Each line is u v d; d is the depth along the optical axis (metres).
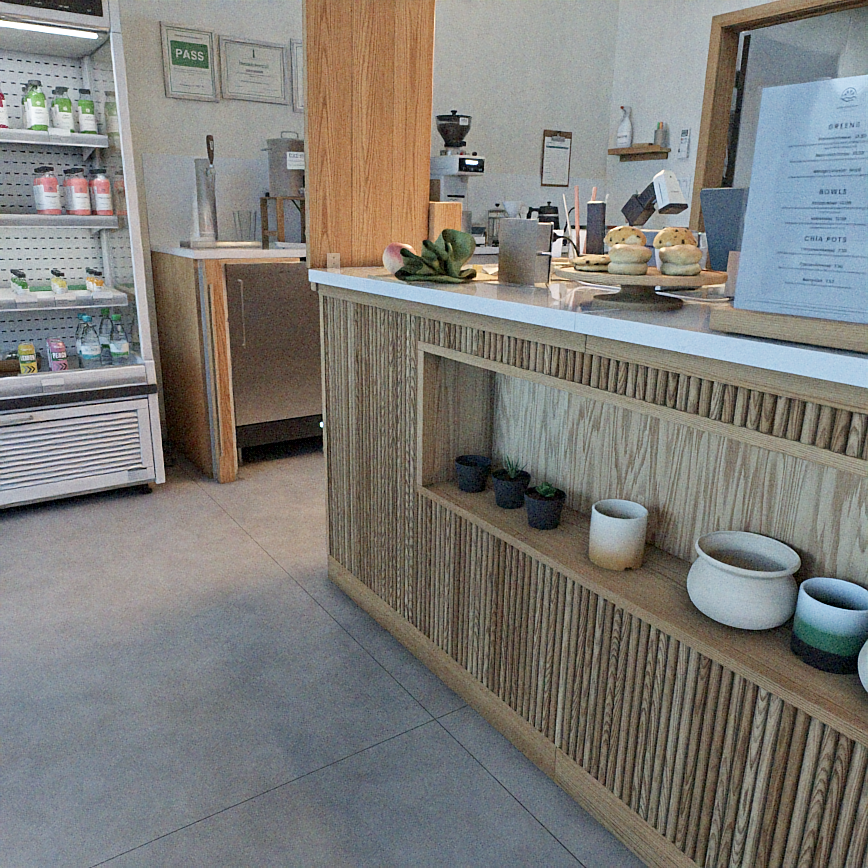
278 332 3.054
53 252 2.953
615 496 1.467
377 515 1.906
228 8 3.229
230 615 2.018
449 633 1.688
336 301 1.920
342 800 1.389
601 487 1.496
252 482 3.012
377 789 1.417
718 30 3.911
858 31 5.834
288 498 2.850
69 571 2.247
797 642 1.048
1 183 2.799
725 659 1.057
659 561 1.339
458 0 3.834
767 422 0.951
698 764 1.131
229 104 3.330
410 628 1.842
